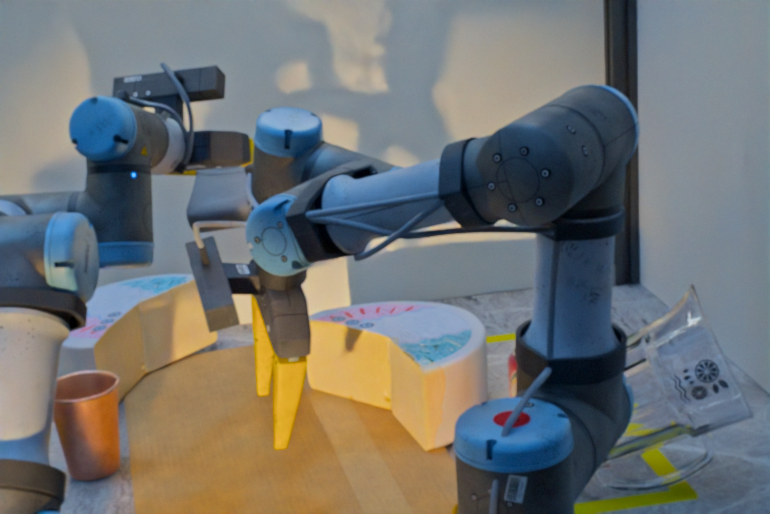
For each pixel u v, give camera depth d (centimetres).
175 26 166.2
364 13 169.8
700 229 157.9
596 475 126.5
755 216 140.7
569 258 90.6
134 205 110.1
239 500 126.2
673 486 123.0
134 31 165.5
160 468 134.8
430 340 138.7
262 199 105.4
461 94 175.4
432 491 125.0
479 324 143.0
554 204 79.8
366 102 173.5
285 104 171.7
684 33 155.8
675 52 159.5
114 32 165.2
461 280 183.8
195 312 166.9
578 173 79.8
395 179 87.2
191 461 135.9
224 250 176.5
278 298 109.1
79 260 89.6
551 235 89.4
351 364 147.0
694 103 155.1
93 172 110.4
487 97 176.2
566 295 91.7
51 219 89.3
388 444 136.4
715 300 155.6
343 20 169.7
